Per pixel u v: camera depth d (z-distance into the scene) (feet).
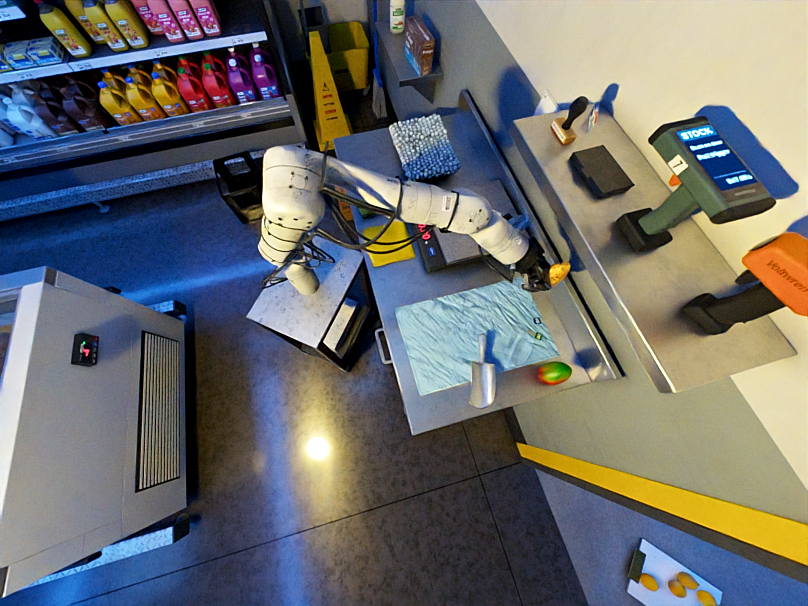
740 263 1.564
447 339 2.896
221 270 6.505
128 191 6.740
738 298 1.300
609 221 1.716
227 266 6.540
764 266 1.143
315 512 4.849
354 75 7.792
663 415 2.232
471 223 1.646
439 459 5.119
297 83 8.790
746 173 1.234
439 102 4.790
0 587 2.398
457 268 3.185
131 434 3.929
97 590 4.501
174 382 4.957
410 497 4.916
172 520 4.822
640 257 1.627
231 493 4.955
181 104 6.193
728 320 1.367
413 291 3.090
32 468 2.797
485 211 1.621
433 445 5.200
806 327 1.386
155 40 5.707
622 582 4.493
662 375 1.411
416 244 3.300
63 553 2.870
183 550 4.675
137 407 4.128
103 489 3.394
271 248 2.161
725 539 1.980
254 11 6.047
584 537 4.701
